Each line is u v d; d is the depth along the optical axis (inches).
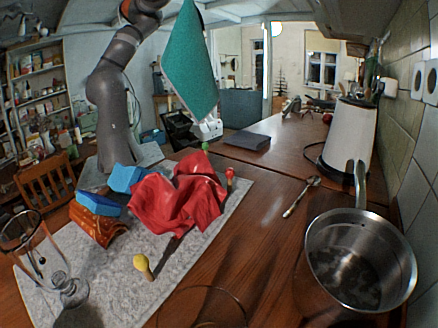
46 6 32.03
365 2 14.10
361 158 16.10
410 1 6.91
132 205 11.47
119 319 6.91
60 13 43.17
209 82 13.70
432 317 2.48
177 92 12.71
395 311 5.22
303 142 28.45
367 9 15.92
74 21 57.74
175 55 11.65
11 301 5.13
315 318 6.26
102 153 28.31
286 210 14.86
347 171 17.14
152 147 38.39
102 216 12.48
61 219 13.45
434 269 4.03
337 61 192.67
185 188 13.22
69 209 13.50
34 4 26.07
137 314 7.37
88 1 44.46
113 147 28.01
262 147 26.51
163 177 12.97
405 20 9.80
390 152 17.74
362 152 15.84
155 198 13.31
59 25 48.81
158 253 11.23
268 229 13.16
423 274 4.74
